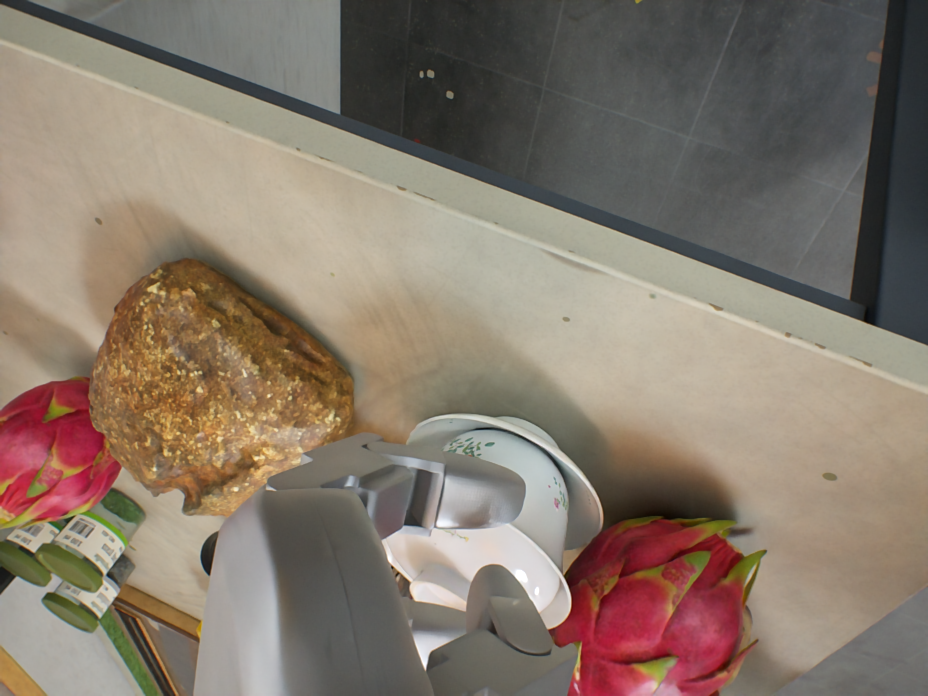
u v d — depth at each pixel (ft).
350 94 4.315
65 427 1.673
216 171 1.217
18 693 2.560
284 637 0.532
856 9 3.059
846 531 1.211
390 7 3.853
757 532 1.300
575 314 1.122
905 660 5.892
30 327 1.857
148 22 2.715
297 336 1.372
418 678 0.547
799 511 1.222
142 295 1.281
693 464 1.246
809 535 1.252
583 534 1.341
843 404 1.041
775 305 1.038
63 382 1.773
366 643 0.544
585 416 1.270
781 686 1.616
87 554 2.260
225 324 1.300
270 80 3.600
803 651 1.493
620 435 1.268
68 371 1.942
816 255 3.861
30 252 1.615
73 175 1.372
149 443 1.336
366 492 0.746
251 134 1.140
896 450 1.059
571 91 3.778
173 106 1.162
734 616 1.170
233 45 3.230
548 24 3.594
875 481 1.114
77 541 2.263
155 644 3.280
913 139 1.537
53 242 1.552
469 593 0.832
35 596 3.419
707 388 1.119
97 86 1.191
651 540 1.211
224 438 1.310
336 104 4.336
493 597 0.767
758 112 3.489
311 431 1.345
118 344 1.320
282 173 1.162
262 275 1.354
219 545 0.657
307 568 0.576
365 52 4.089
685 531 1.214
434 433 1.343
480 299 1.179
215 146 1.179
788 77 3.335
